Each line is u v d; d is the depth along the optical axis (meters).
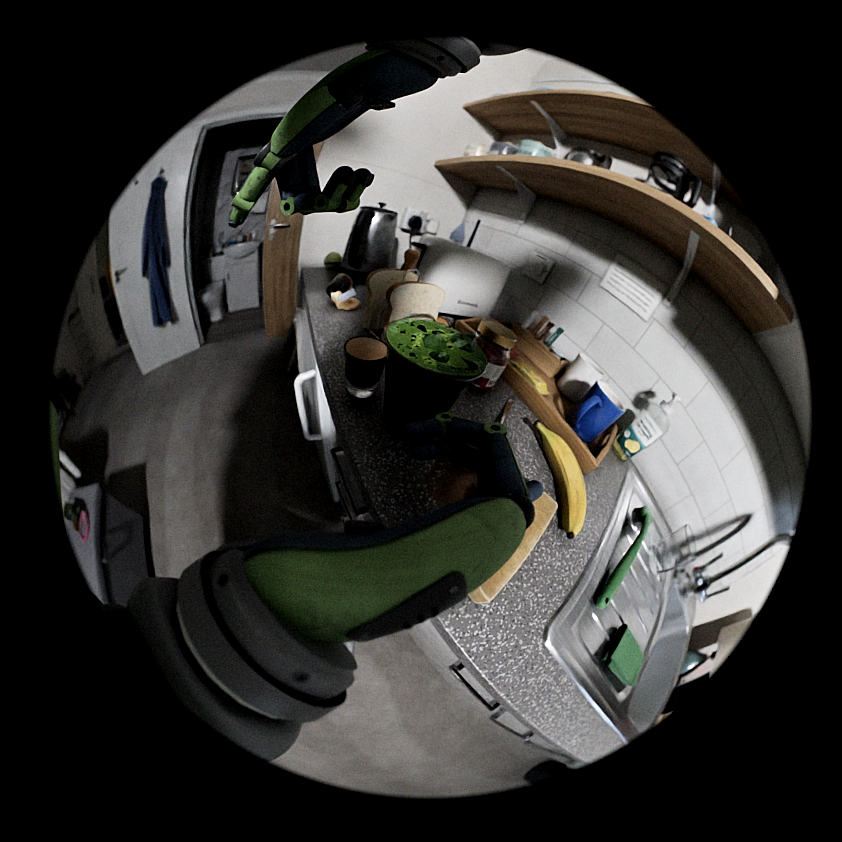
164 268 0.443
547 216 0.400
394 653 0.546
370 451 0.209
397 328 0.178
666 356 0.285
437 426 0.148
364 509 0.263
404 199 0.499
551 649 0.105
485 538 0.062
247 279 1.519
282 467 0.955
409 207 0.512
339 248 0.556
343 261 0.480
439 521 0.065
